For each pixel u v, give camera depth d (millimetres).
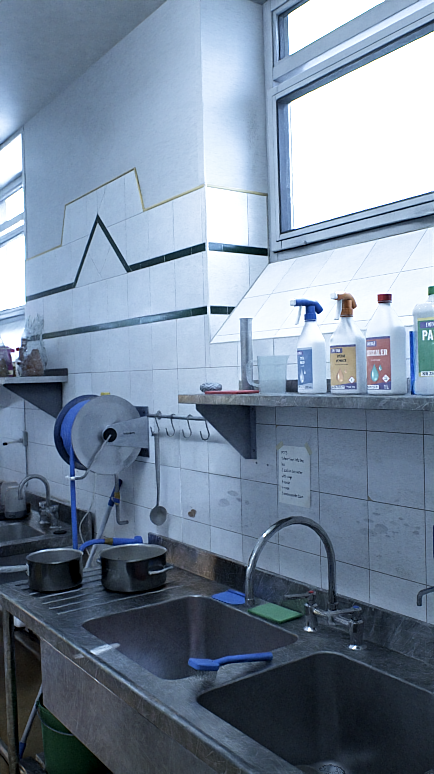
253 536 2448
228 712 1727
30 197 4087
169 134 2824
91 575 2692
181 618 2406
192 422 2741
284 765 1348
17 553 3261
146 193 2989
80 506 3631
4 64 3335
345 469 2075
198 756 1455
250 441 2434
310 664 1886
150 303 2978
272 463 2351
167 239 2848
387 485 1945
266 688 1797
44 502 3704
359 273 2246
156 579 2487
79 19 2936
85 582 2604
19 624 3422
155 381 2963
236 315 2647
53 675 2101
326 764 1897
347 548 2079
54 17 2912
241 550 2508
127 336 3153
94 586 2553
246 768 1330
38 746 3148
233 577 2485
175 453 2851
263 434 2385
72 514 2896
